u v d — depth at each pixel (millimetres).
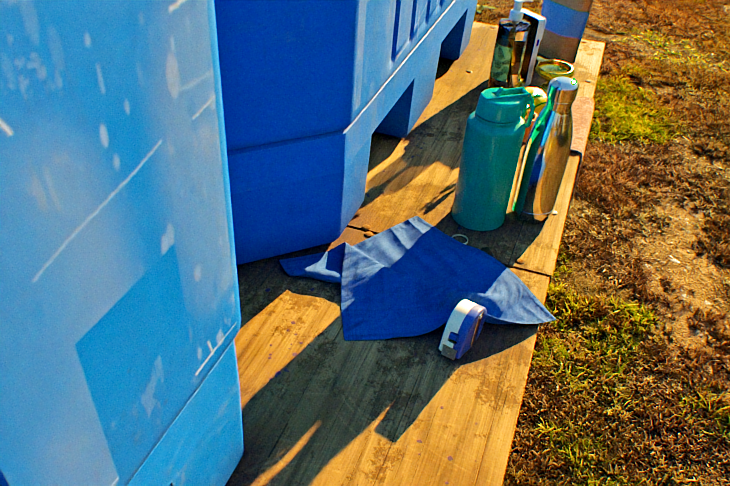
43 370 353
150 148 391
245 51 782
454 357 876
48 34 293
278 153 901
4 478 348
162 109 391
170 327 475
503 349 906
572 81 989
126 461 467
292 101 851
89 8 312
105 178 359
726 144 2576
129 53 349
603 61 3176
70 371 376
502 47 1430
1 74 275
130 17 342
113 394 427
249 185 914
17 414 343
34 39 286
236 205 925
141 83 366
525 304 977
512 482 1384
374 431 794
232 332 586
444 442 785
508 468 1397
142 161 387
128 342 427
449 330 870
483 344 912
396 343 907
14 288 316
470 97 1514
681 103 2826
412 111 1301
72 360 375
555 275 1916
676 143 2561
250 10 753
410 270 1027
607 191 2272
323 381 850
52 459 383
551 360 1654
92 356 393
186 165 435
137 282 417
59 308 352
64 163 325
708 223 2135
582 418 1514
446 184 1224
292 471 747
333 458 762
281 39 791
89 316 379
